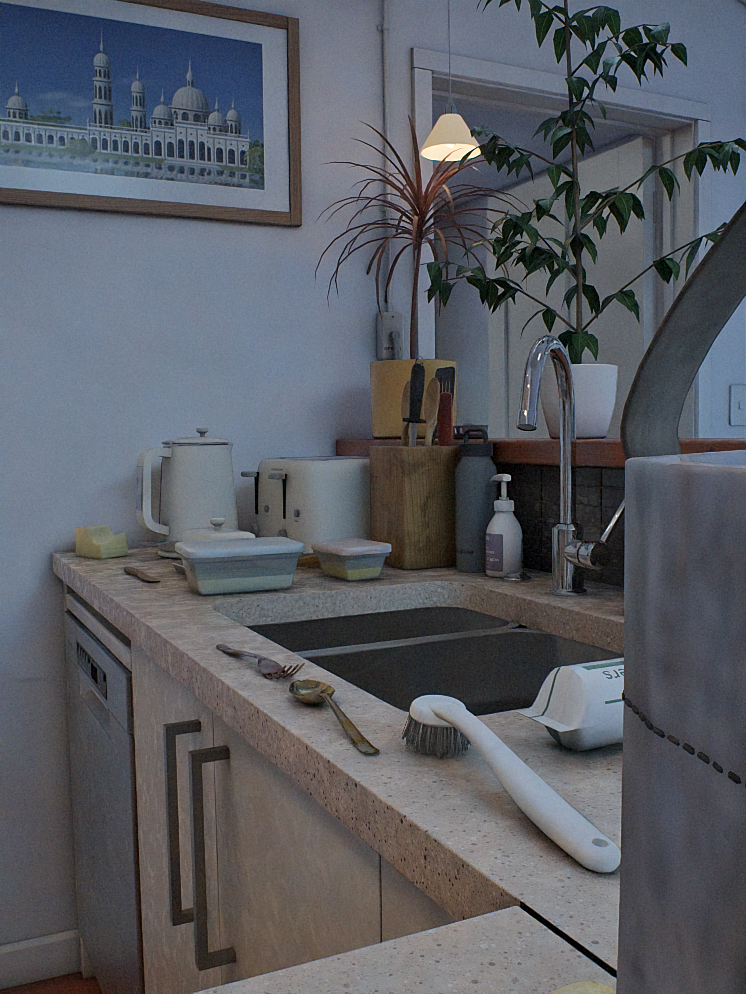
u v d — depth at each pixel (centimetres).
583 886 49.3
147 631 120.2
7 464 192.0
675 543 8.7
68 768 200.3
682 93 264.7
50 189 191.5
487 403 521.4
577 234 156.8
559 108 254.2
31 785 197.1
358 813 65.2
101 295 198.4
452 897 54.1
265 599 139.6
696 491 8.4
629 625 10.1
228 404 211.7
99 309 198.4
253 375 213.9
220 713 93.3
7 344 190.8
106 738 157.2
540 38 160.3
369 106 223.0
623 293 151.4
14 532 193.3
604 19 159.6
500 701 132.6
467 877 52.5
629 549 10.1
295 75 212.2
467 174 473.2
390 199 226.6
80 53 192.5
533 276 331.9
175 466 182.7
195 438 184.0
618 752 69.9
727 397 277.6
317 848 77.5
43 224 192.6
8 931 196.4
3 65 186.2
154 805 130.3
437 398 164.4
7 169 187.7
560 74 246.2
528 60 241.7
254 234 212.3
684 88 264.9
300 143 213.6
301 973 41.6
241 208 208.5
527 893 48.7
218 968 105.5
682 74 264.4
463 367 541.9
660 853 9.1
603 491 143.4
